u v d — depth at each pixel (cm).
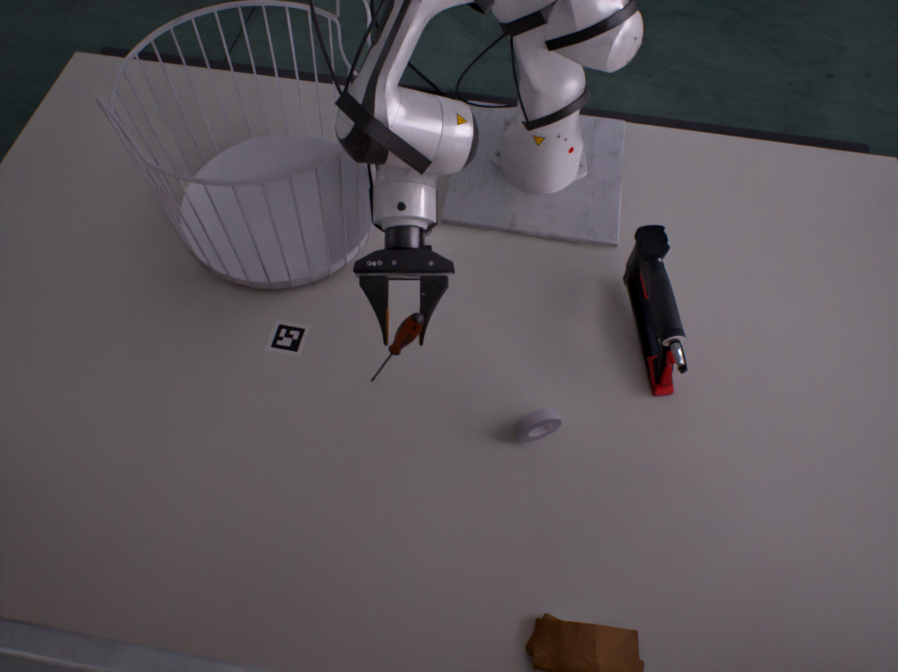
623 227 136.4
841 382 119.9
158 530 105.3
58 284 127.6
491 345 122.5
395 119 86.3
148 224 135.0
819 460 112.6
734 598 101.6
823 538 106.2
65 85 154.5
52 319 123.8
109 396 116.4
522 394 117.8
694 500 109.0
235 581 101.8
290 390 117.5
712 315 126.4
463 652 97.4
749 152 147.3
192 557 103.4
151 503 107.4
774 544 105.7
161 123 149.0
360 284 98.7
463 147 91.4
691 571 103.5
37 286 127.3
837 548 105.5
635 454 112.7
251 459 111.2
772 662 97.3
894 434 115.1
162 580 101.7
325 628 98.7
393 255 98.0
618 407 116.9
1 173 141.1
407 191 96.8
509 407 116.6
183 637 97.8
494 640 98.3
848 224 137.7
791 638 99.0
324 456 111.7
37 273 128.8
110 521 105.9
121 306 125.4
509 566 103.5
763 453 113.1
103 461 110.7
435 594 101.3
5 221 134.9
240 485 109.1
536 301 127.4
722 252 133.7
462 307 126.5
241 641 97.7
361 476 110.1
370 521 106.5
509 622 99.5
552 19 109.7
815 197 141.2
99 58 159.3
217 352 121.0
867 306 127.9
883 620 100.4
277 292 127.5
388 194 97.2
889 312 127.3
